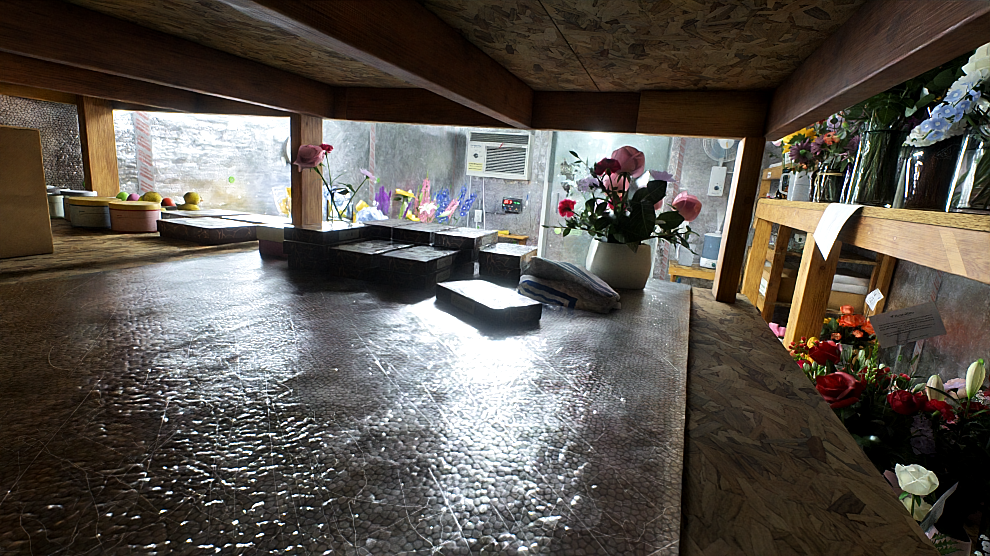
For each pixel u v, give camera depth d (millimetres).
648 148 4225
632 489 344
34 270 809
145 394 422
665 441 414
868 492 372
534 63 878
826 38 619
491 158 4427
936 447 1385
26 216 892
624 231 958
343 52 530
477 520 301
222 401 421
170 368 476
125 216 1219
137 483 309
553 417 440
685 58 765
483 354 582
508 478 345
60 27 727
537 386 504
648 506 327
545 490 335
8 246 873
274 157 2420
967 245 881
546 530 297
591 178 965
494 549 278
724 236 1007
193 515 286
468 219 4746
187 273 854
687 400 510
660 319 805
